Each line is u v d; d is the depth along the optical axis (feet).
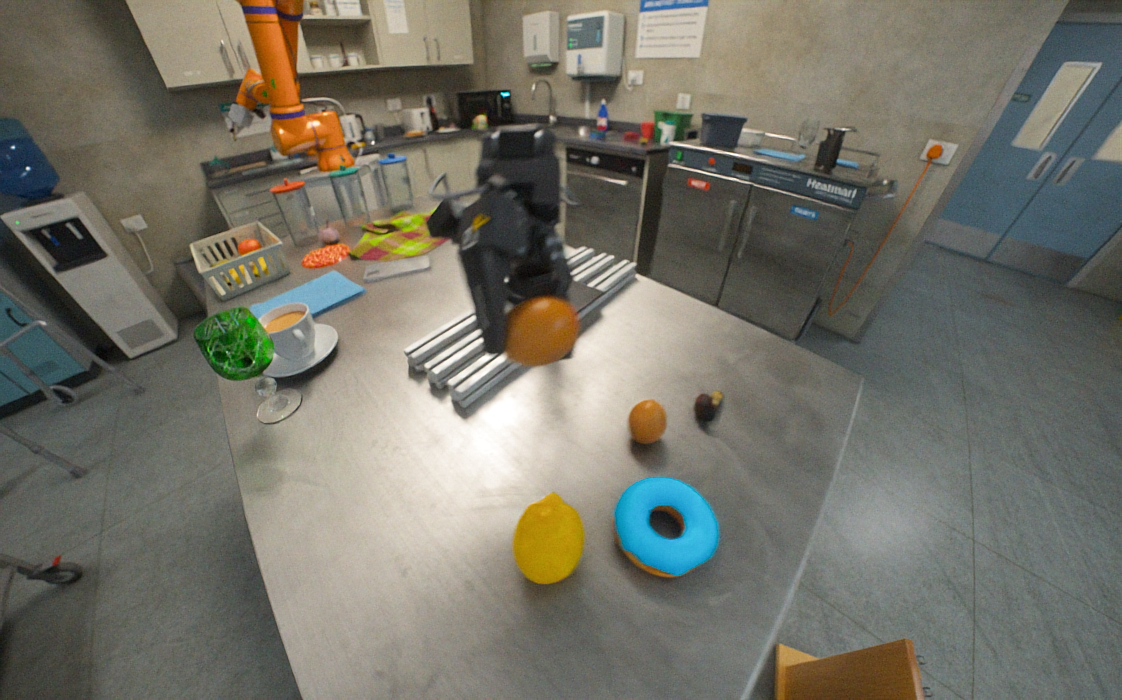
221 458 4.311
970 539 3.251
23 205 4.228
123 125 5.131
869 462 4.159
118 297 5.454
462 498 1.157
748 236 4.913
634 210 6.588
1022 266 9.093
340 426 1.388
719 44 5.511
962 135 3.885
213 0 4.668
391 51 7.026
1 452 4.170
